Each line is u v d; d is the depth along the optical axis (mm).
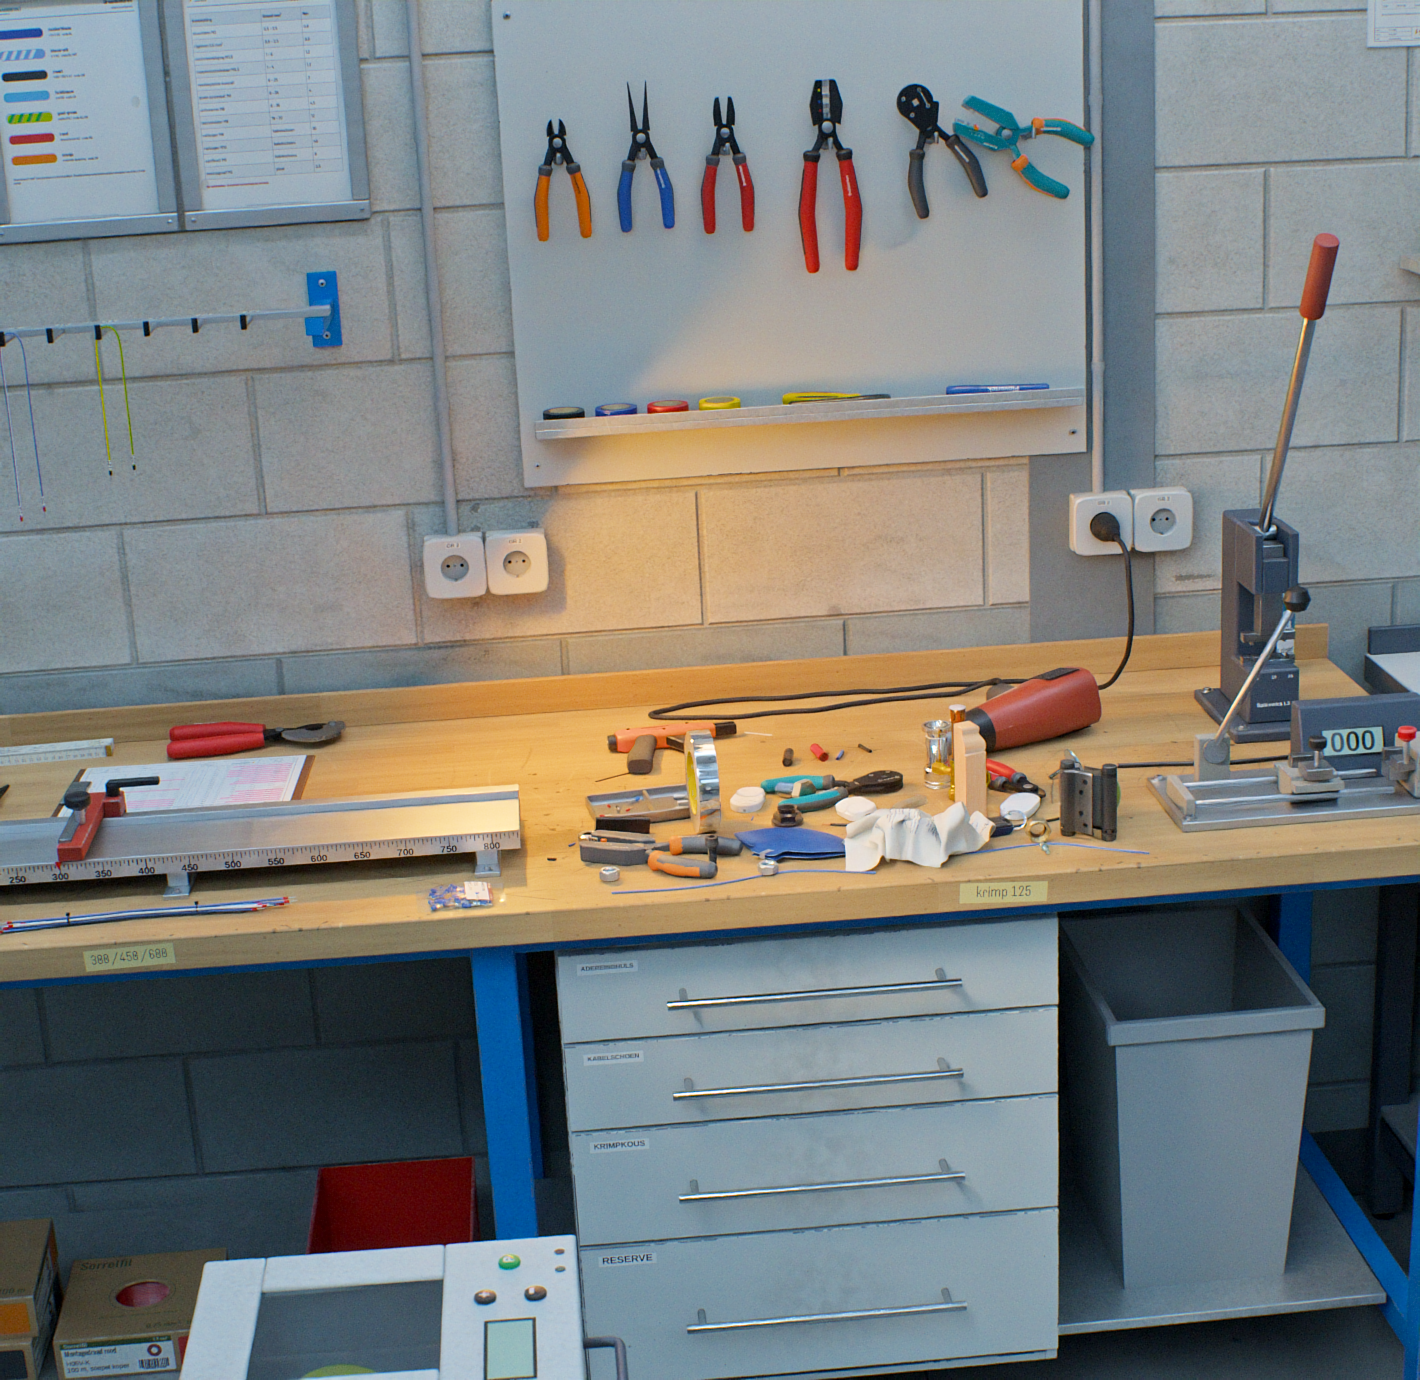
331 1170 3288
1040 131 3184
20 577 3307
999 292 3278
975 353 3301
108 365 3230
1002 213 3246
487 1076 2801
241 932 2672
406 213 3201
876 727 3258
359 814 2905
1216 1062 3055
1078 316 3296
